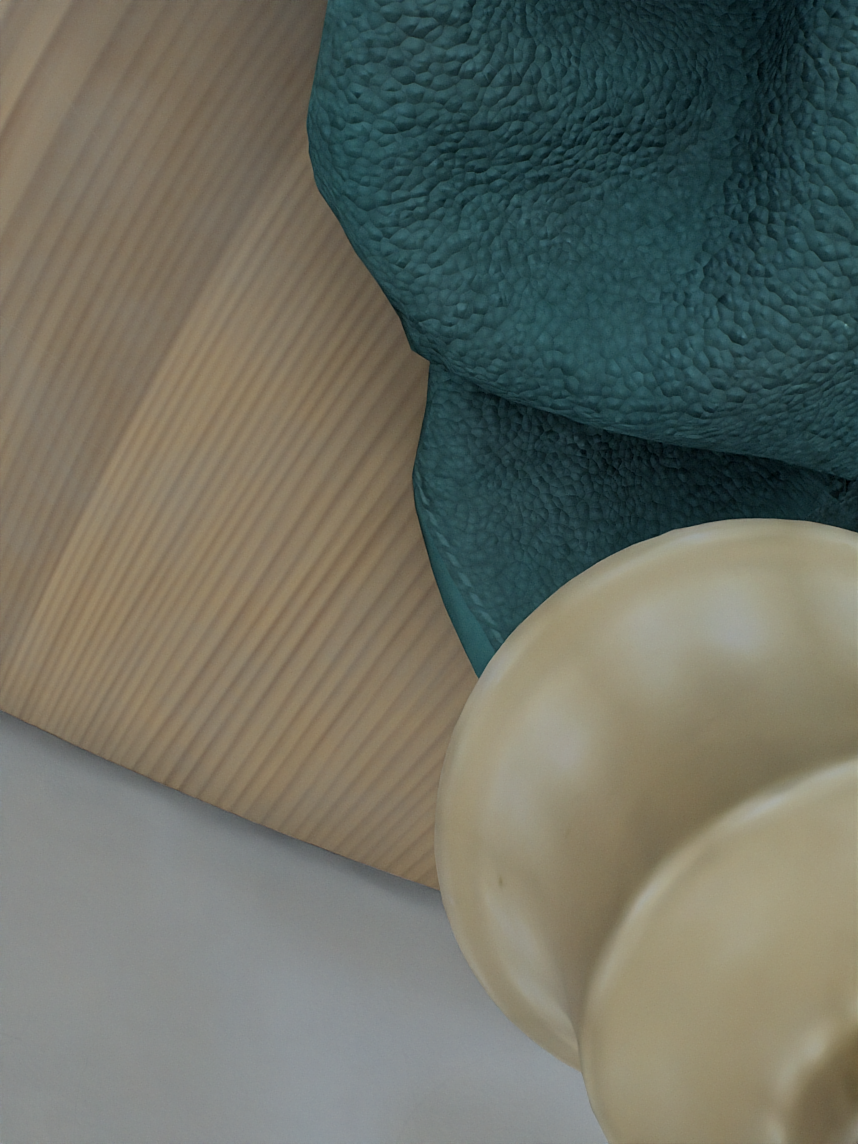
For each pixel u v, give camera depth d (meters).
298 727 0.231
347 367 0.178
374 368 0.179
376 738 0.235
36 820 0.220
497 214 0.121
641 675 0.088
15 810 0.218
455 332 0.127
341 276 0.167
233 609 0.209
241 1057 0.201
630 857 0.063
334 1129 0.198
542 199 0.121
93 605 0.206
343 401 0.182
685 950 0.052
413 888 0.292
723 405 0.121
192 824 0.256
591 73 0.111
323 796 0.247
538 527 0.171
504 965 0.098
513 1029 0.263
